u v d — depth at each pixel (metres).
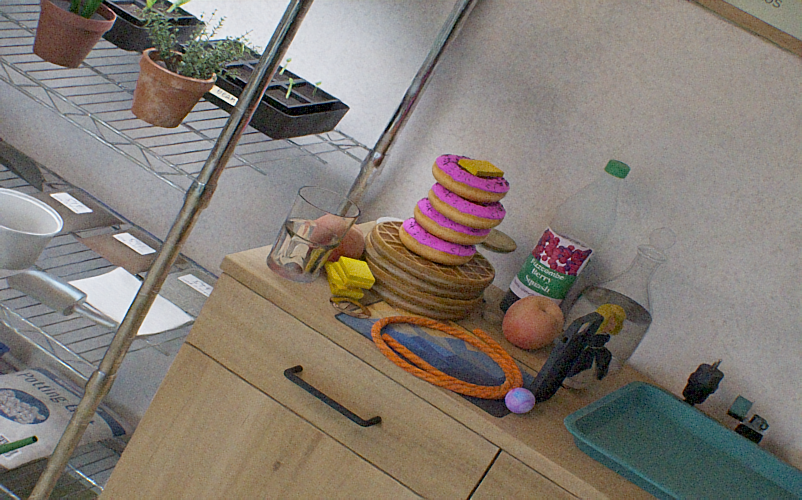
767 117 2.465
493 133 2.660
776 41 2.420
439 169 2.430
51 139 3.040
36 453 2.837
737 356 2.547
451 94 2.680
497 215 2.438
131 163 2.972
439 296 2.460
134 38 2.652
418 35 2.688
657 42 2.518
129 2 2.718
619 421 2.407
